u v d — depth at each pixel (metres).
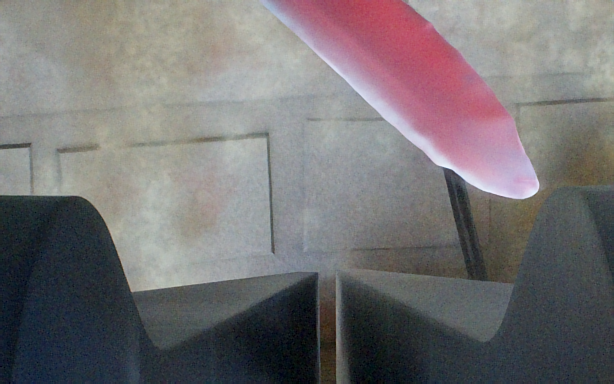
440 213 0.959
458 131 0.361
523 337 0.061
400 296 0.095
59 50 0.876
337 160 0.934
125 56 0.886
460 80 0.360
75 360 0.054
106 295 0.058
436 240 0.963
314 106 0.923
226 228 0.928
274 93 0.913
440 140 0.359
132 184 0.907
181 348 0.071
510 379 0.064
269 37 0.903
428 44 0.357
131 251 0.917
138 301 0.094
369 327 0.104
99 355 0.057
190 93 0.901
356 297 0.110
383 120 0.935
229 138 0.914
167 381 0.069
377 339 0.101
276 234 0.939
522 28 0.936
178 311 0.087
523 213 0.972
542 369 0.059
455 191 0.885
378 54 0.353
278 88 0.913
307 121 0.924
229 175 0.919
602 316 0.051
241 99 0.910
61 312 0.052
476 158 0.364
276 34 0.904
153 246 0.920
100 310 0.057
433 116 0.358
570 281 0.054
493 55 0.940
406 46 0.355
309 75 0.915
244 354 0.088
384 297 0.097
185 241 0.924
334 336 0.965
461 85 0.360
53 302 0.051
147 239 0.918
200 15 0.888
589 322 0.052
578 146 0.969
